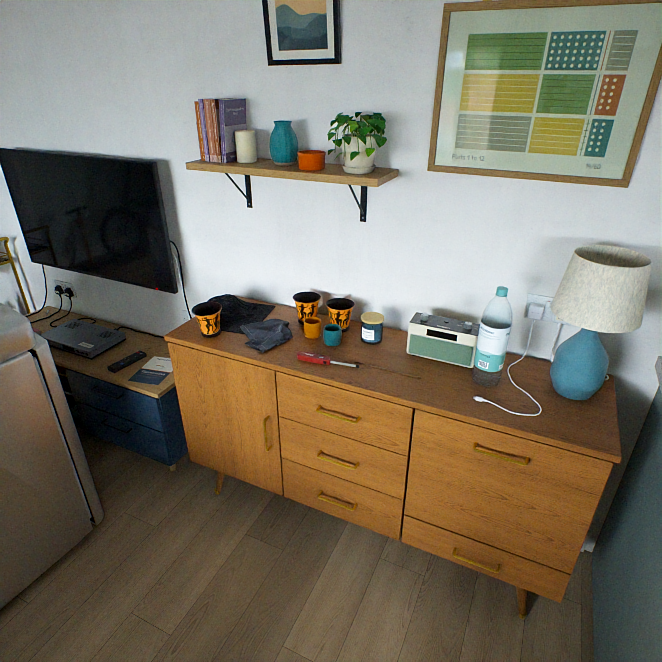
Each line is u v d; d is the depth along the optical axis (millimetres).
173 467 2247
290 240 1845
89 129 2039
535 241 1463
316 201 1724
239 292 2076
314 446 1658
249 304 1904
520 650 1553
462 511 1494
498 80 1312
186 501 2097
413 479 1524
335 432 1583
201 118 1595
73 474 1776
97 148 2066
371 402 1460
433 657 1534
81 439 2455
